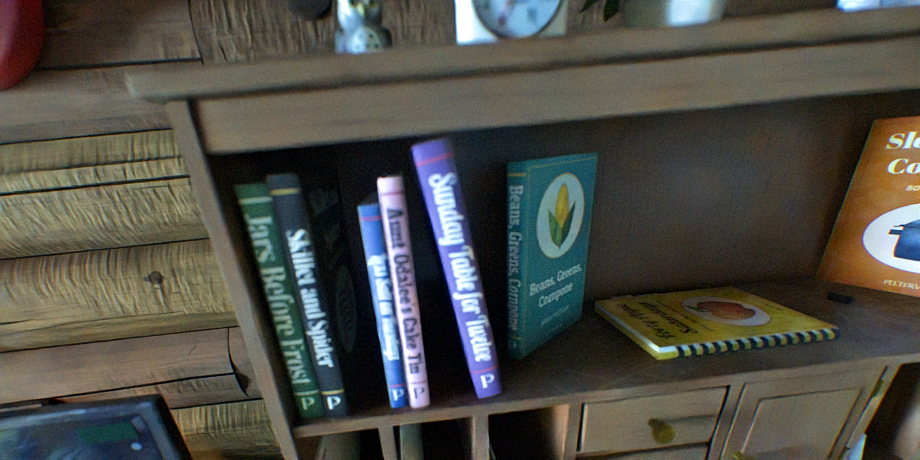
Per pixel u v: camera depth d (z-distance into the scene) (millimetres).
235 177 287
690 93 254
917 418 430
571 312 480
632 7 319
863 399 394
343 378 349
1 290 508
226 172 273
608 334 460
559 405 389
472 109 248
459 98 245
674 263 547
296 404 355
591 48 225
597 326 482
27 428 359
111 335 561
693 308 473
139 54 408
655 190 500
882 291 502
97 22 398
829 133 486
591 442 386
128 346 571
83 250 516
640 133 468
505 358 429
